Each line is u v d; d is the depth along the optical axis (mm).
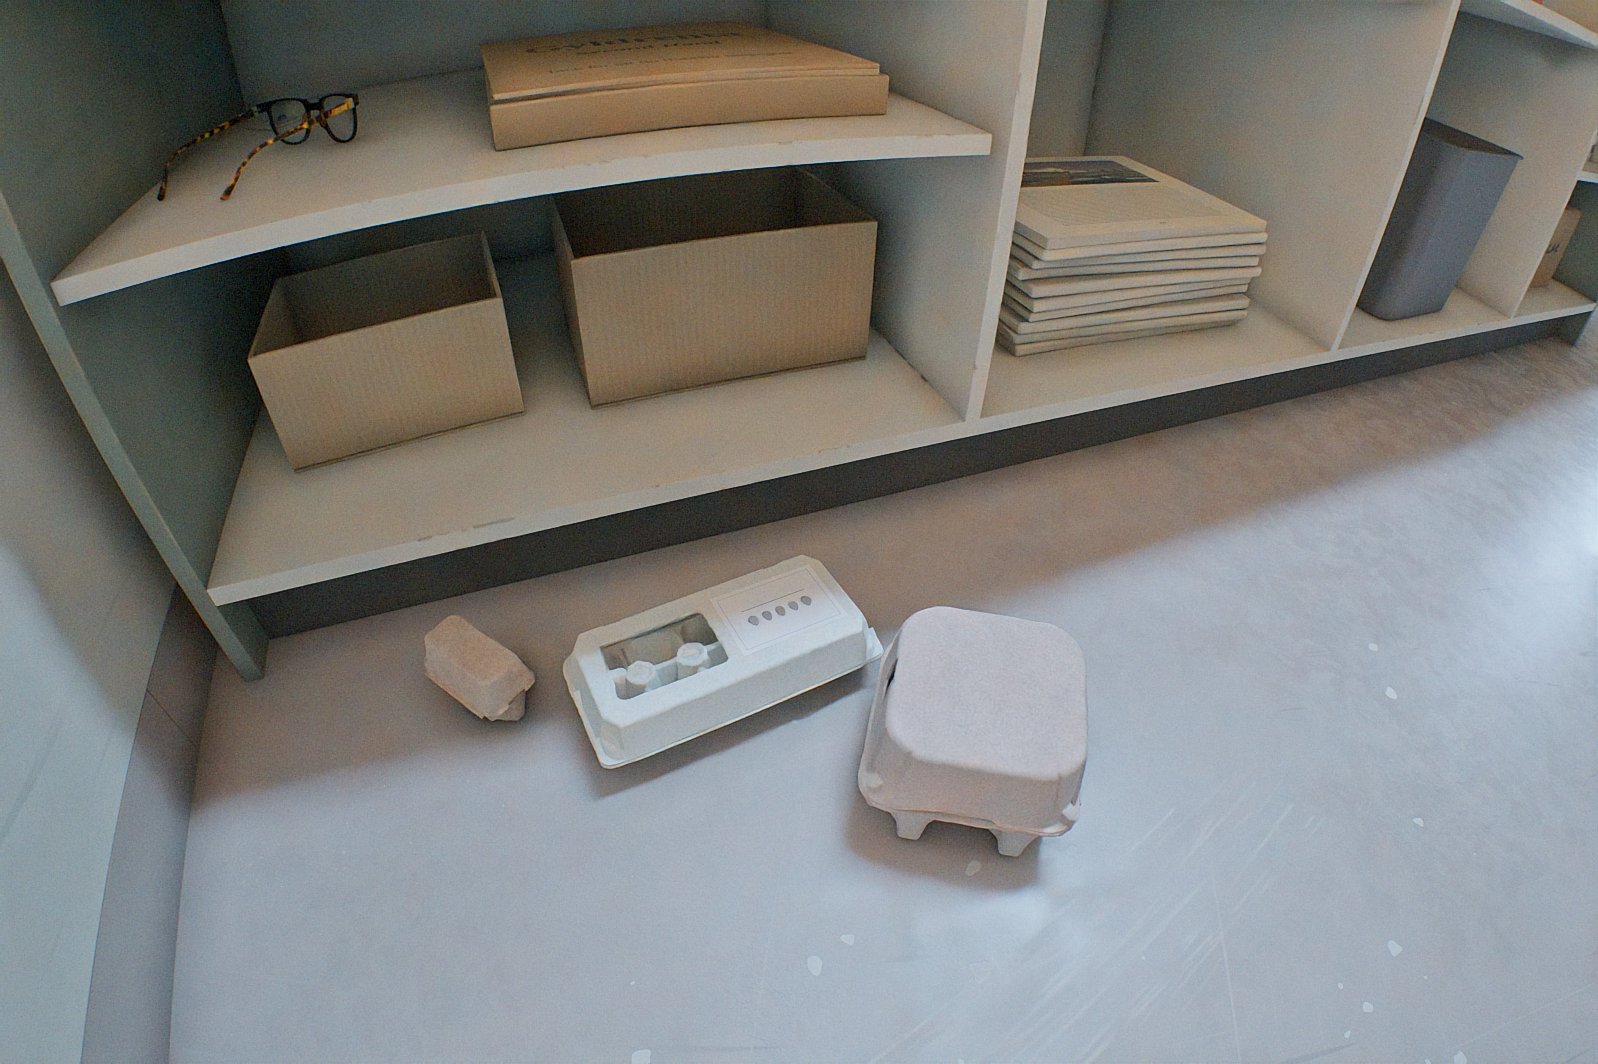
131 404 475
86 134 424
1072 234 763
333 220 440
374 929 469
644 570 757
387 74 844
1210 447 945
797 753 604
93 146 434
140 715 486
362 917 475
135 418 478
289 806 535
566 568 751
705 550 781
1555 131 936
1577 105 886
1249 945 468
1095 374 836
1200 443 951
